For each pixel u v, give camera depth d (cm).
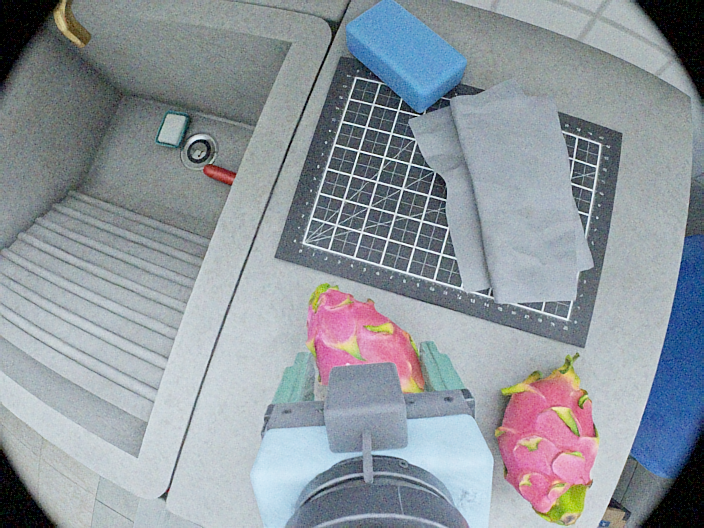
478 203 29.0
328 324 24.9
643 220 30.1
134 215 58.1
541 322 29.6
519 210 29.0
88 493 116.4
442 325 30.5
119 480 31.1
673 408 34.7
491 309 30.1
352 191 32.2
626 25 27.6
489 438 29.1
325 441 13.9
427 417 15.0
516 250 28.7
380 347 23.6
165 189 62.1
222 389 31.4
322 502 10.2
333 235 31.9
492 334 30.1
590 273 29.7
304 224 32.2
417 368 24.7
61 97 51.8
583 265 28.6
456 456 12.3
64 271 49.9
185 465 30.8
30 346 41.5
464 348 30.2
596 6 27.4
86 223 56.5
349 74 33.5
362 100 33.1
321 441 13.9
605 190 30.4
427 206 31.5
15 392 33.0
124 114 64.8
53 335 42.7
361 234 31.7
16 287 45.6
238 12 35.8
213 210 60.9
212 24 35.9
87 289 47.8
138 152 63.5
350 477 11.2
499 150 29.3
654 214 30.0
